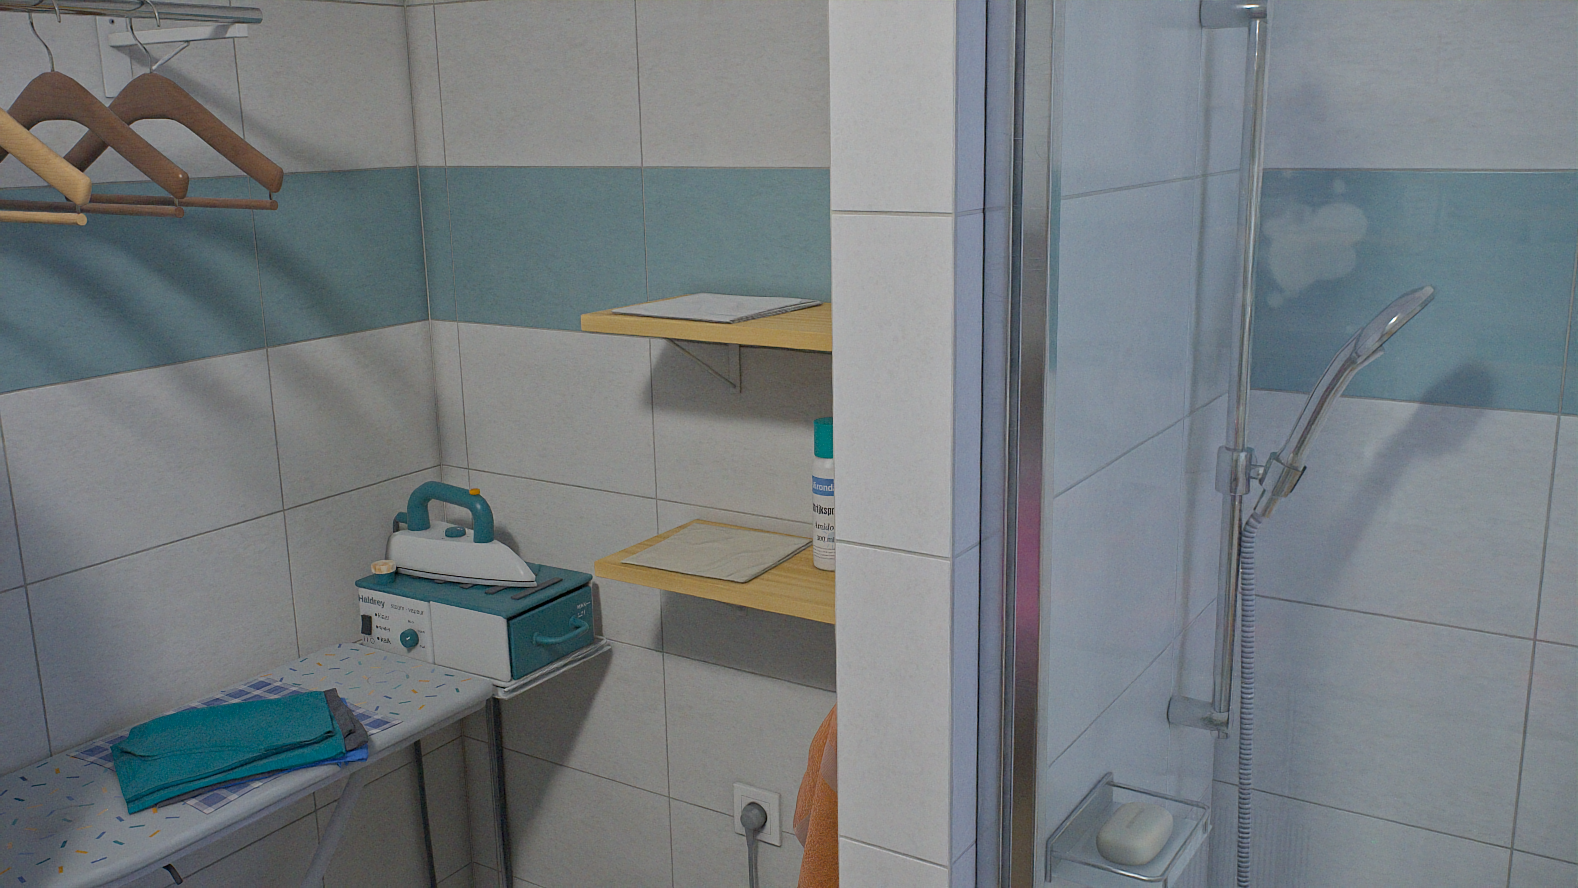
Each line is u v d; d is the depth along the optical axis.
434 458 2.382
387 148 2.225
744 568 1.860
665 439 2.118
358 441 2.239
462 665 2.107
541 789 2.428
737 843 2.207
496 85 2.155
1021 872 1.109
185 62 1.915
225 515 2.046
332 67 2.120
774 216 1.932
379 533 2.297
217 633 2.056
